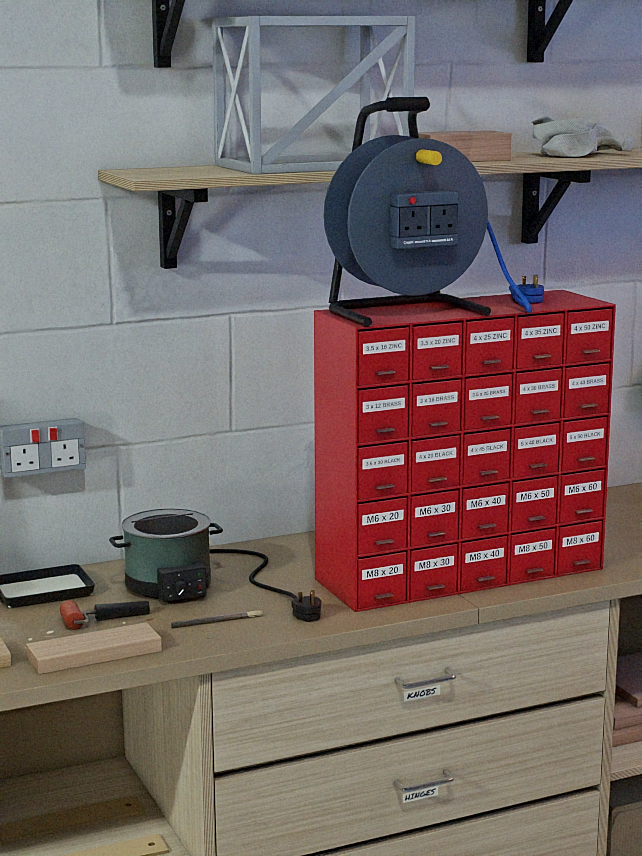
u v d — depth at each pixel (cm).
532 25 279.1
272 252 270.9
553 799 268.7
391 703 247.6
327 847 249.5
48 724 274.4
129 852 247.5
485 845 263.4
